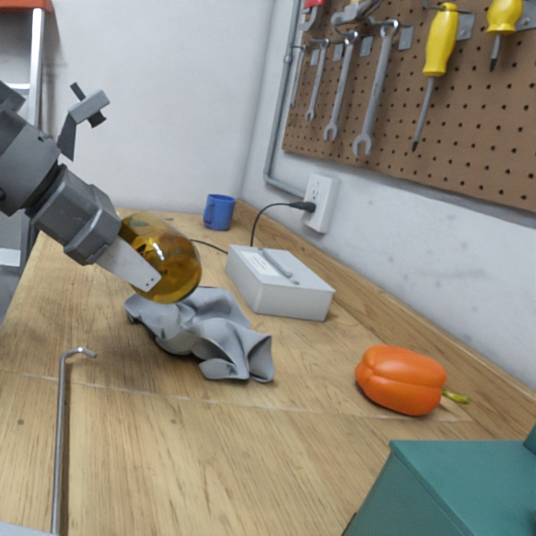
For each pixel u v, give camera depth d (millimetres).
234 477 292
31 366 427
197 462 308
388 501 187
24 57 1123
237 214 1066
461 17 406
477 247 384
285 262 632
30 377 408
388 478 191
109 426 346
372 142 523
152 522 255
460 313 394
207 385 406
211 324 444
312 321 544
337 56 662
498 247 358
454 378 371
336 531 241
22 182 294
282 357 457
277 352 468
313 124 733
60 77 1119
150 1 1027
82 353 415
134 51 1066
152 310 546
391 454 195
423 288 453
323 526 246
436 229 444
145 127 1111
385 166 530
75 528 250
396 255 508
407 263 486
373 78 567
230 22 1004
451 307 408
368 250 567
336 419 353
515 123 339
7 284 1315
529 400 288
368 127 532
